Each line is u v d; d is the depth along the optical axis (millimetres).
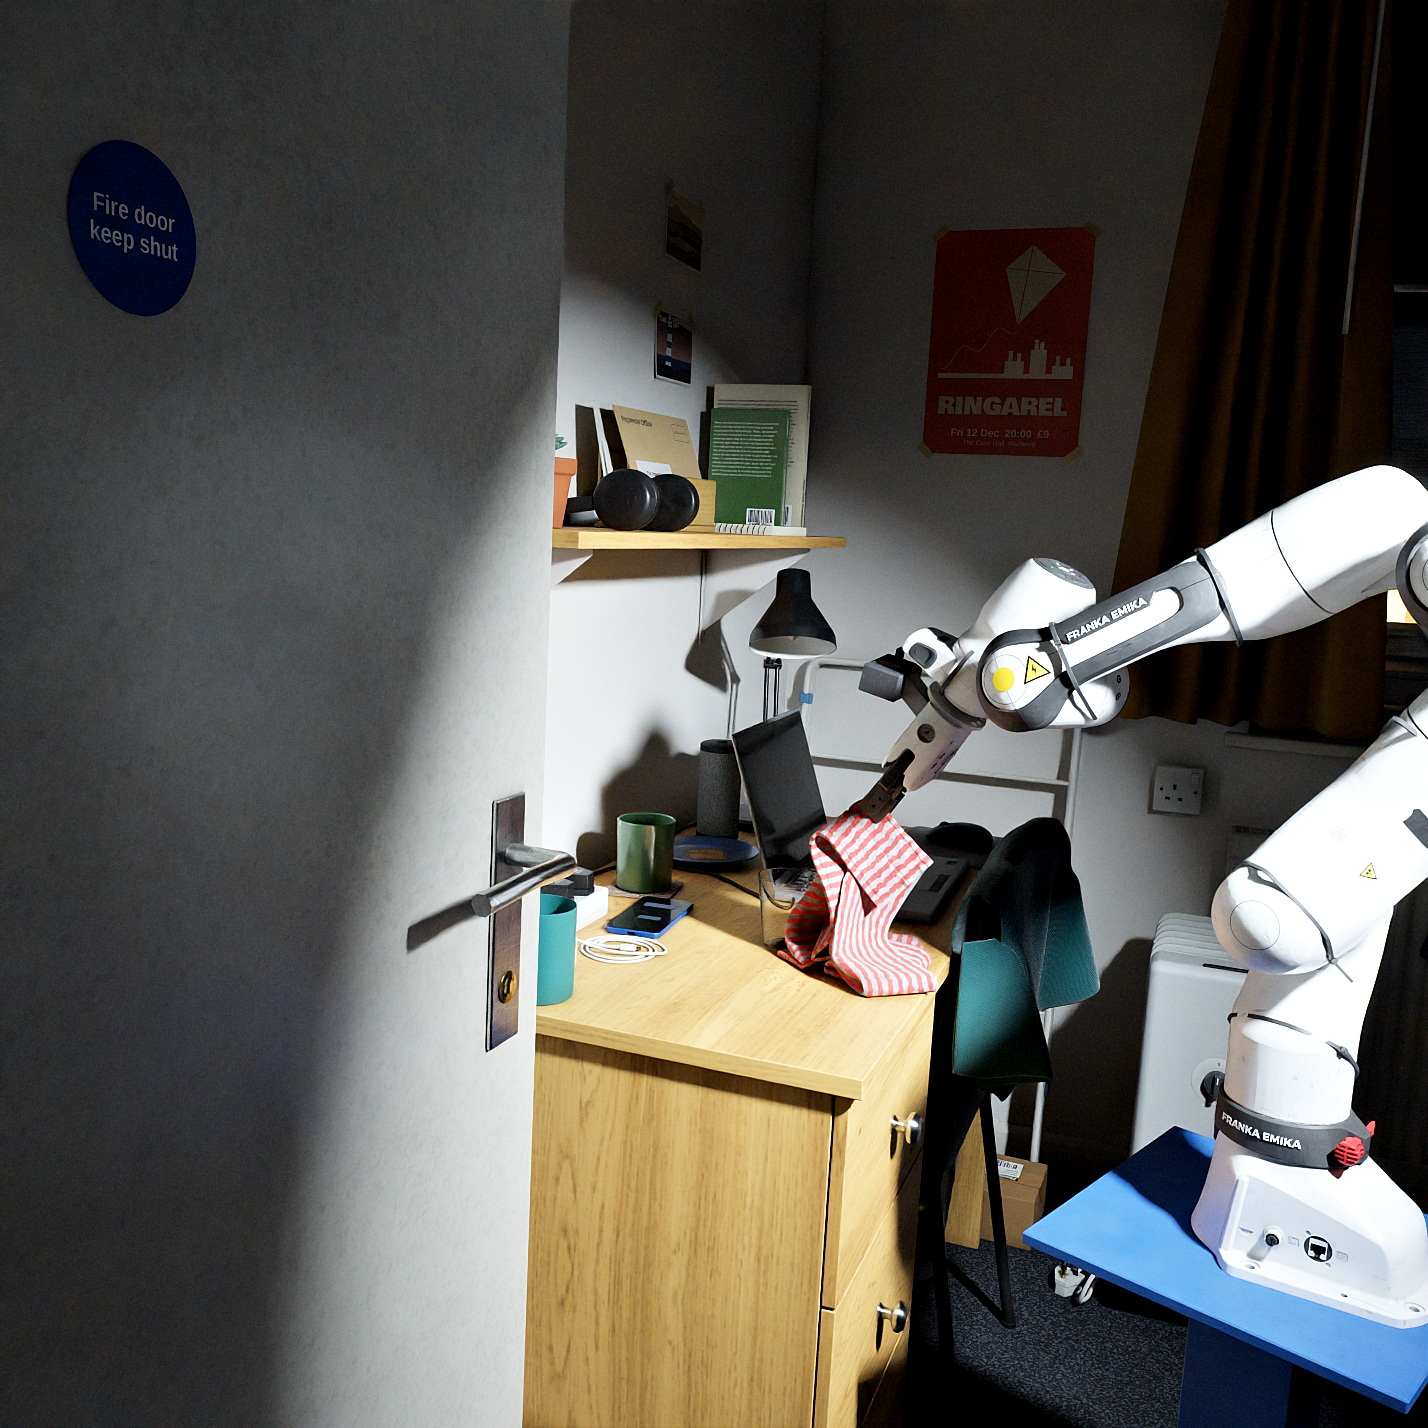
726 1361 1367
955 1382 1760
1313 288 2208
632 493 1571
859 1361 1448
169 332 656
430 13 826
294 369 743
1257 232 2215
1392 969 2338
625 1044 1357
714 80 2129
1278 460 2332
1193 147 2393
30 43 569
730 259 2266
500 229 923
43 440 594
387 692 854
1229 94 2188
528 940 1064
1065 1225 1280
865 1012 1445
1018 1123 2709
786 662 2770
